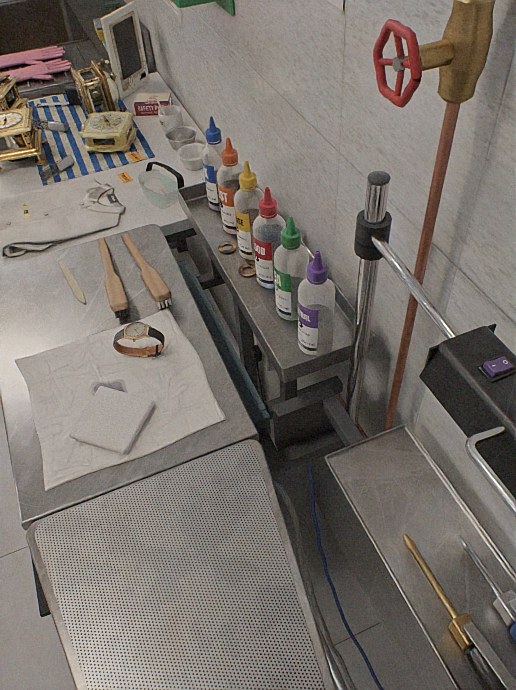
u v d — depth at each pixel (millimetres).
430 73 616
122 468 847
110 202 1369
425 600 721
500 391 500
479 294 662
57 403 933
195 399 924
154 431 887
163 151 1531
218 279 1300
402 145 709
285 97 993
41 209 1359
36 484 836
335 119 849
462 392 521
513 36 497
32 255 1261
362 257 703
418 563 735
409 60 464
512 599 686
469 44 484
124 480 833
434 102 625
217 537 769
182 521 787
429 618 707
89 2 2305
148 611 710
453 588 729
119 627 699
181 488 820
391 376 961
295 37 883
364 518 797
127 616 707
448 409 539
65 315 1071
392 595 1358
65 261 1178
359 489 827
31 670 1508
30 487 834
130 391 942
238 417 897
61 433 893
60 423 906
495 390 501
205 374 956
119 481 833
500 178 569
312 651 671
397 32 467
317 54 836
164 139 1574
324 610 1570
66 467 852
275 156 1131
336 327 953
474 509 842
